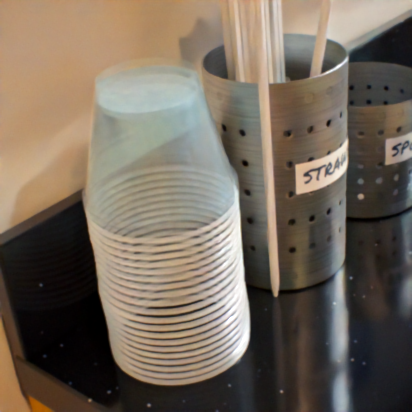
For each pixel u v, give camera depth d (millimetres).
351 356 511
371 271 591
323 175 540
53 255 527
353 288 575
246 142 525
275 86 500
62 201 537
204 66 554
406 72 673
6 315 522
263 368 508
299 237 556
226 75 585
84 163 562
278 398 483
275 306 564
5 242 496
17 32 491
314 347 522
